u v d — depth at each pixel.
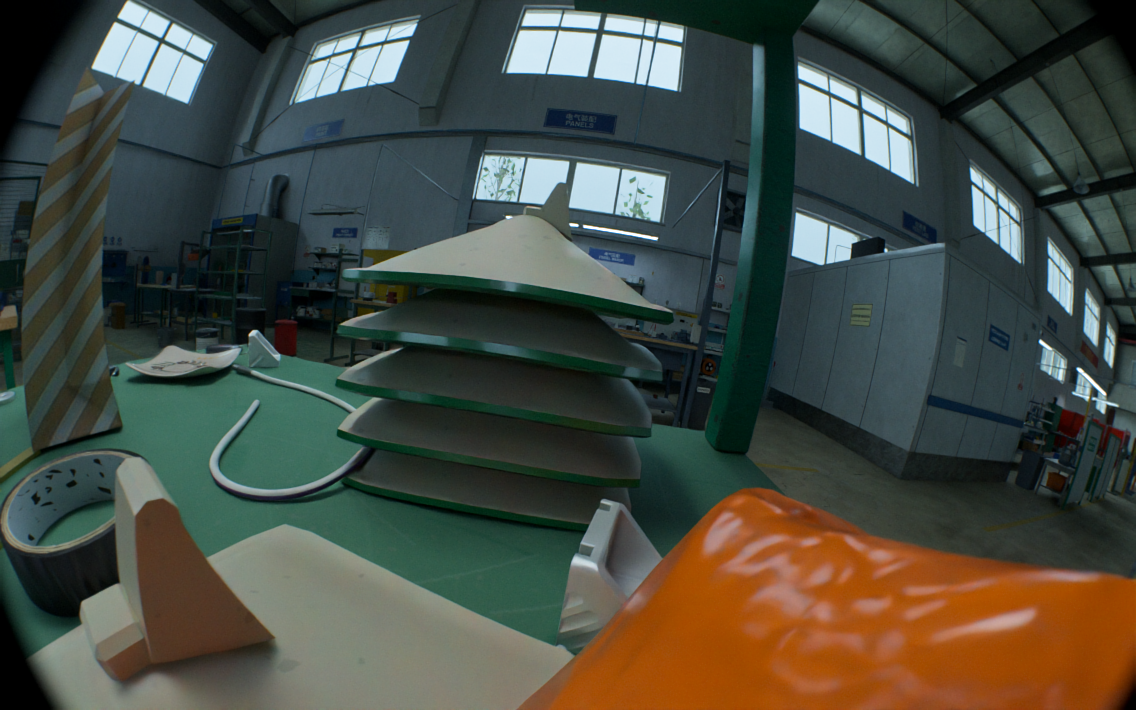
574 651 0.095
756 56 0.273
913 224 5.294
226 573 0.050
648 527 0.181
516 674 0.072
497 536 0.153
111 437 0.090
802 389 4.850
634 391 0.216
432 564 0.124
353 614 0.067
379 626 0.067
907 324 2.805
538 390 0.167
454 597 0.110
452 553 0.134
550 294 0.145
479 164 5.458
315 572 0.080
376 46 5.076
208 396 0.201
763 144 0.274
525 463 0.161
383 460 0.173
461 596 0.111
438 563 0.125
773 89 0.259
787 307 5.609
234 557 0.066
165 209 4.088
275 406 0.227
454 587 0.115
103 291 2.801
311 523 0.122
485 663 0.071
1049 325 5.277
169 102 2.809
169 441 0.124
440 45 4.803
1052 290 5.163
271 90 5.004
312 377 0.325
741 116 4.959
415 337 0.145
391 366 0.163
